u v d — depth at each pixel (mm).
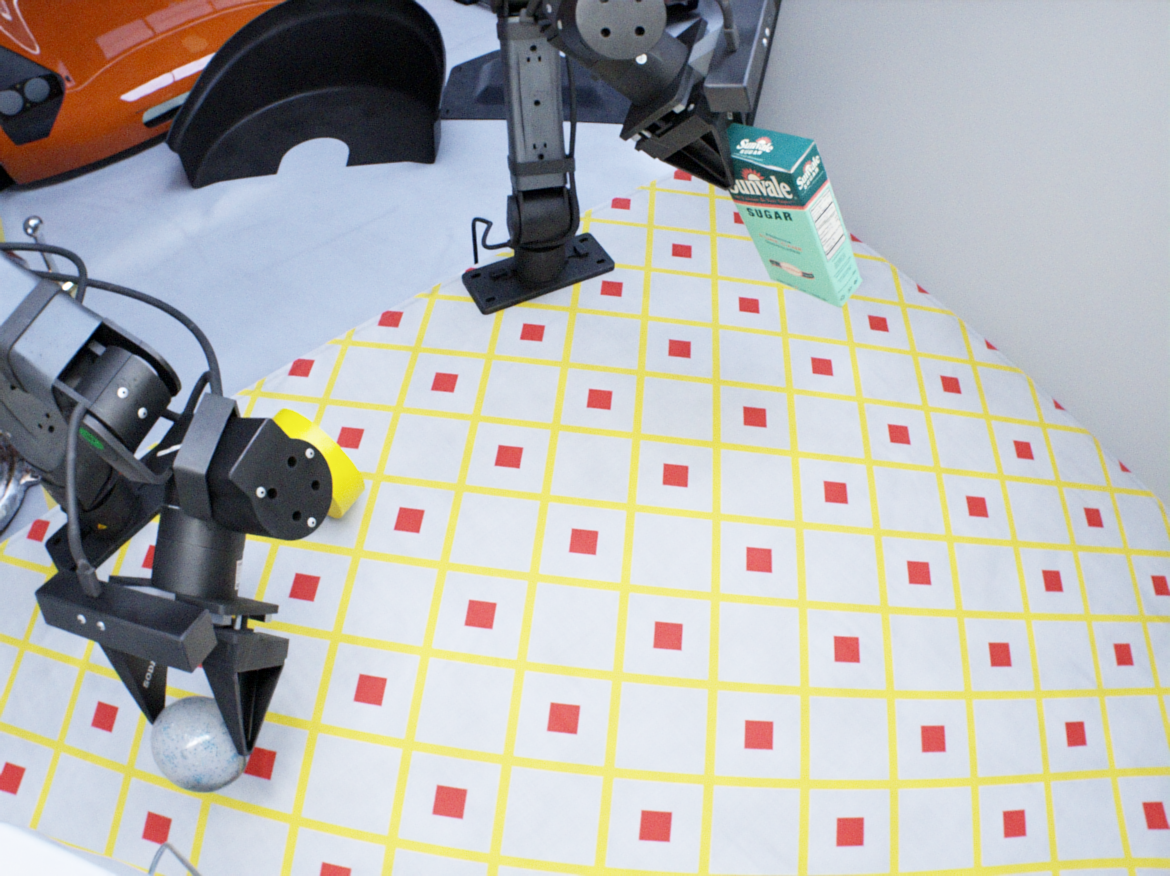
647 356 863
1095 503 773
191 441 383
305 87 2479
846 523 748
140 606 360
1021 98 690
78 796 536
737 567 715
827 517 751
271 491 397
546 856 554
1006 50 671
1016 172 749
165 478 405
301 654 641
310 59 2395
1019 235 791
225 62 2202
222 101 2269
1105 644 668
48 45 2098
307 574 688
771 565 717
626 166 2280
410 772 588
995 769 597
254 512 382
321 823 555
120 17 2172
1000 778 591
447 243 2033
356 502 736
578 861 553
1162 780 580
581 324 887
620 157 2308
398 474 757
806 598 698
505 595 688
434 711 621
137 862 511
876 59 820
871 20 790
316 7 2246
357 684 630
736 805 584
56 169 2156
